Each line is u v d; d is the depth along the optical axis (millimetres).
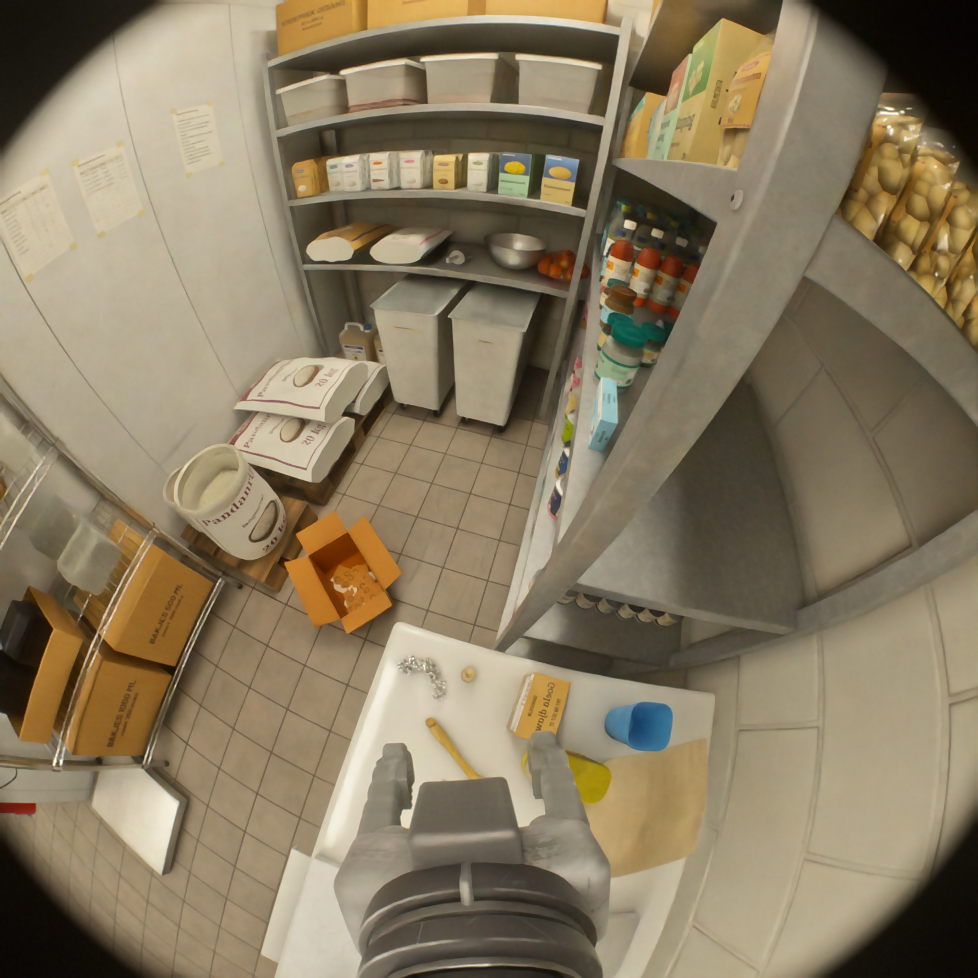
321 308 1891
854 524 331
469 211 1469
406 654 460
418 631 482
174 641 918
